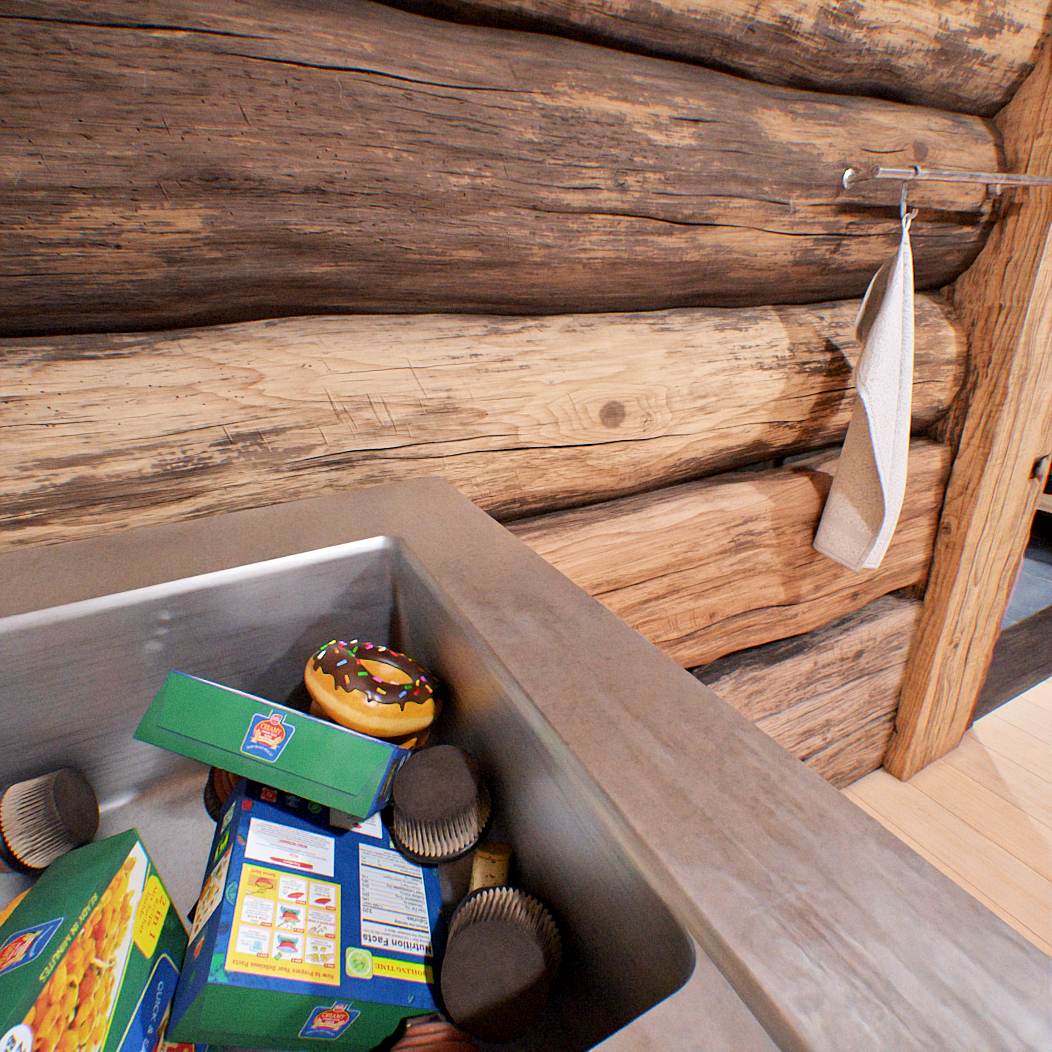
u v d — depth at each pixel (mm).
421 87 541
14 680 418
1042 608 2042
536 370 701
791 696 1128
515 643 353
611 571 826
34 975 218
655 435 799
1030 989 175
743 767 258
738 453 932
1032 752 1448
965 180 815
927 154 857
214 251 521
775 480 964
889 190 836
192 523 560
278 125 498
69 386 524
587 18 623
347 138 523
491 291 669
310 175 518
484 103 568
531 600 400
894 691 1322
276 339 599
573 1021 321
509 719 329
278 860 319
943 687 1316
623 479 826
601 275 711
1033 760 1424
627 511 846
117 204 474
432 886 368
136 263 503
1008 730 1518
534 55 610
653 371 772
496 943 292
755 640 1036
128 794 477
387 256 584
